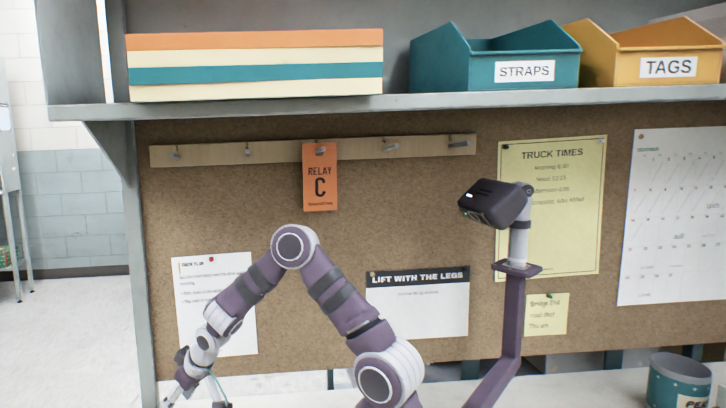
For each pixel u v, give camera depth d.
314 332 0.825
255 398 0.852
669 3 0.772
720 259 0.854
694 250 0.848
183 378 0.641
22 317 3.133
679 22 0.607
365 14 0.741
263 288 0.562
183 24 0.724
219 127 0.750
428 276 0.820
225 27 0.729
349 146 0.758
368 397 0.493
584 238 0.827
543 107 0.782
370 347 0.494
